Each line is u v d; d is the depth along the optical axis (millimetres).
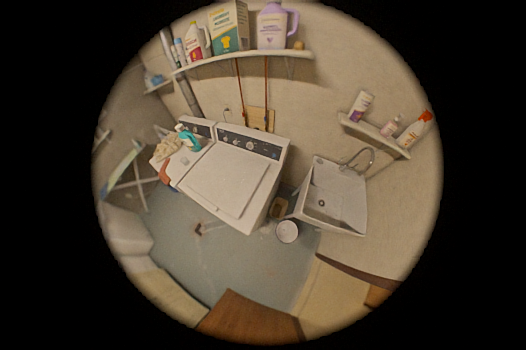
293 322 505
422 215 196
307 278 901
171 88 856
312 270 953
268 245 1150
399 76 179
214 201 555
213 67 550
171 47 335
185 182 646
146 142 1165
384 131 375
